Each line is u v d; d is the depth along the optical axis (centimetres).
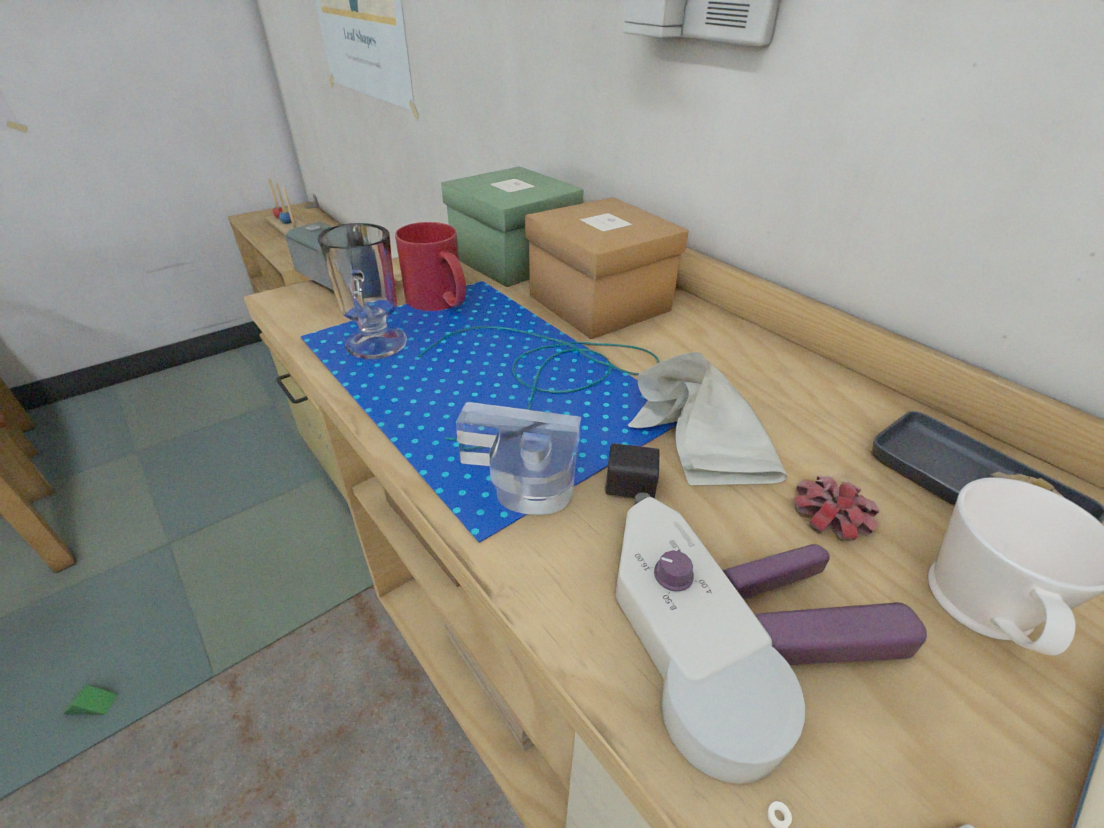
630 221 74.0
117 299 195.2
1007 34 48.2
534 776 101.3
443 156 127.9
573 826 61.7
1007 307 55.8
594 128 89.0
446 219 138.3
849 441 58.3
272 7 171.7
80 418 191.6
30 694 120.1
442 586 90.3
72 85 162.5
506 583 43.3
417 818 105.4
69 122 165.8
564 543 46.5
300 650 130.3
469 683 114.1
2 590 139.3
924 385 63.1
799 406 62.8
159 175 185.8
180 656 127.8
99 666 125.3
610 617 41.3
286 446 184.3
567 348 70.3
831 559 46.2
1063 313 52.6
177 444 183.2
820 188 65.4
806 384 66.4
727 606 38.3
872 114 58.4
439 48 112.9
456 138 120.8
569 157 96.0
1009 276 54.7
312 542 154.2
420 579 91.2
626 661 38.7
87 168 173.4
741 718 32.7
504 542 46.4
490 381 64.0
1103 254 48.9
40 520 136.1
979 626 41.0
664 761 33.8
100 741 113.6
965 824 31.8
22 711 117.3
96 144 172.0
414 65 122.5
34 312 182.3
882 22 54.7
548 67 91.6
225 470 174.7
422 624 124.0
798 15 60.2
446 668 116.4
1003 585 37.4
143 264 195.1
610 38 80.0
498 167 113.0
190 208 195.9
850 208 63.7
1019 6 47.0
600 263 66.0
